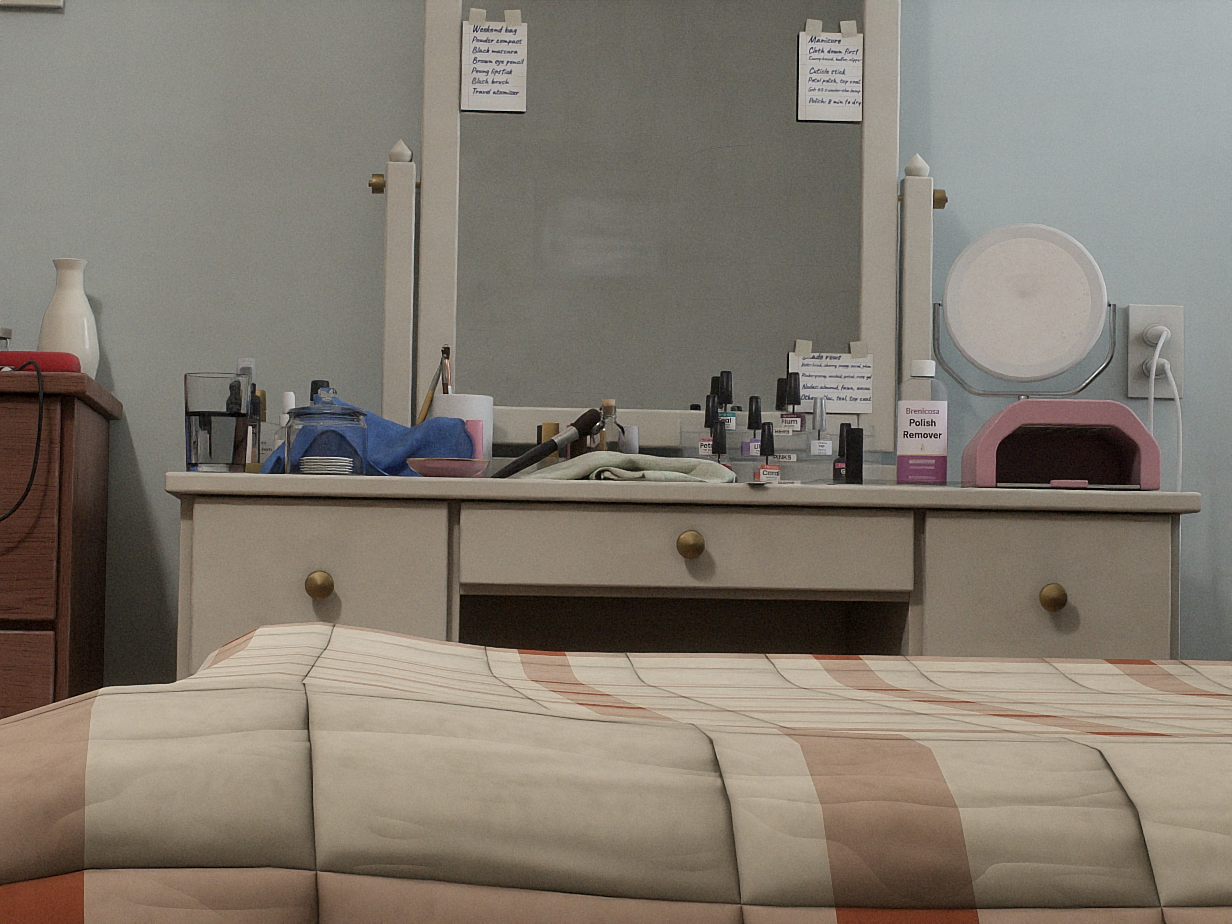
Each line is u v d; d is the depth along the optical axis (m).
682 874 0.655
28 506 3.190
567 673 1.867
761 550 3.272
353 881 0.639
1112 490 3.394
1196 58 3.806
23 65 3.685
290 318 3.698
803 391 3.651
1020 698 1.668
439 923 0.635
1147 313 3.781
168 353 3.684
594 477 3.340
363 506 3.239
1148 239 3.790
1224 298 3.795
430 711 0.700
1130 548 3.305
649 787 0.675
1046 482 3.499
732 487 3.257
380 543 3.239
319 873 0.639
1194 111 3.802
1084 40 3.795
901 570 3.284
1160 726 1.302
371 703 0.704
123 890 0.630
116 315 3.681
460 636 3.677
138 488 3.674
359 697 0.714
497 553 3.249
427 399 3.527
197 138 3.699
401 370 3.609
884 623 3.453
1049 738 0.744
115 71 3.694
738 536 3.271
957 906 0.655
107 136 3.690
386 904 0.636
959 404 3.762
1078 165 3.787
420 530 3.243
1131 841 0.671
